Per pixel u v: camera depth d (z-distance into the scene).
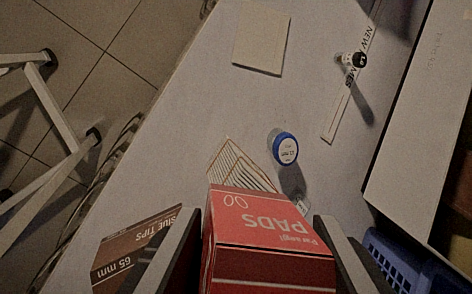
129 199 0.263
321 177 0.355
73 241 0.244
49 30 0.924
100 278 0.217
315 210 0.348
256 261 0.053
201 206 0.291
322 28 0.369
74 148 0.768
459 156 0.323
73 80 0.944
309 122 0.352
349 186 0.372
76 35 0.955
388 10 0.423
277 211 0.074
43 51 0.843
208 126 0.299
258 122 0.323
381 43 0.413
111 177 0.259
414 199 0.278
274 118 0.332
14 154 0.868
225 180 0.233
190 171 0.288
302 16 0.357
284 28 0.341
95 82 0.970
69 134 0.765
